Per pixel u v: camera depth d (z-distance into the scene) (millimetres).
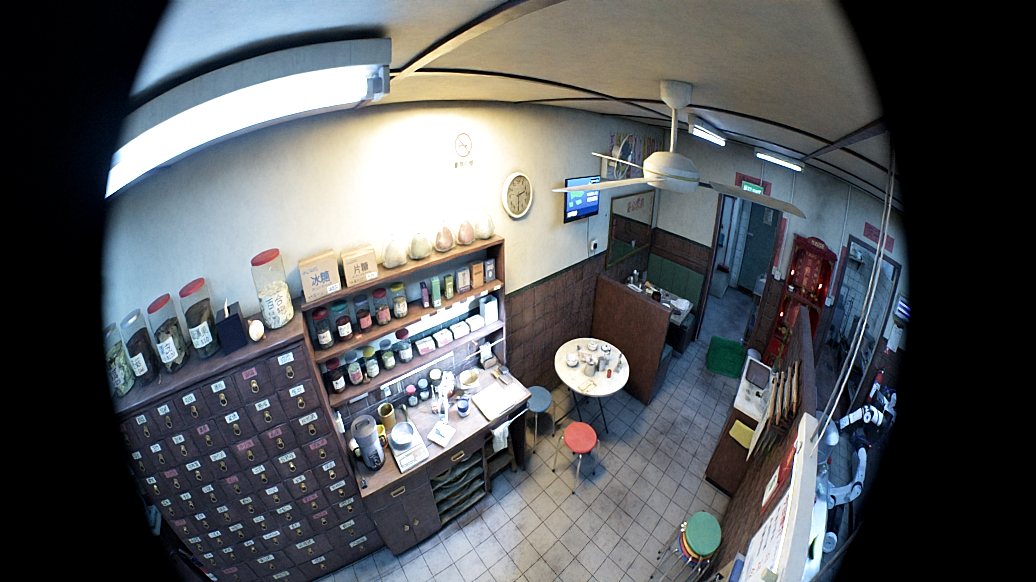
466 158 1983
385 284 1848
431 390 2278
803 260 2441
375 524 1771
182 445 766
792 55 251
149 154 200
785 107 543
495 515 2253
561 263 2962
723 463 2057
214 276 1088
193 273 986
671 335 3899
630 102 1531
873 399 945
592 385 2477
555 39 559
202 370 860
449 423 2011
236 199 1101
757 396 1923
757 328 3184
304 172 1337
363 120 1476
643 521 2063
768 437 1356
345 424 1855
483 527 2158
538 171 2444
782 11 170
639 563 1762
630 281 3983
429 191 1880
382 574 1721
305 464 1326
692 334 4059
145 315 754
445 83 1124
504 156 2184
